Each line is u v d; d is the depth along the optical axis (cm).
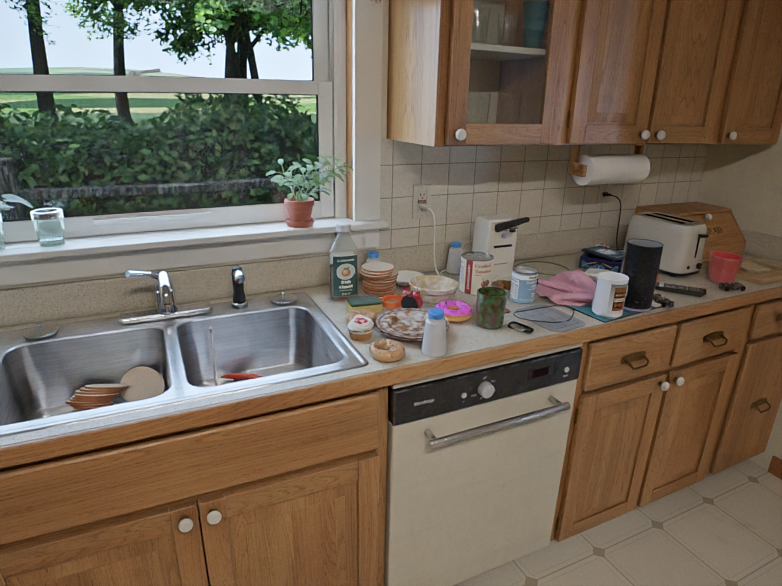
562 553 184.5
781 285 184.2
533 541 169.6
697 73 173.6
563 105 156.6
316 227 162.9
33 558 100.2
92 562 106.2
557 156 200.3
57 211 133.8
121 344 137.6
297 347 158.4
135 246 141.8
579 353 149.0
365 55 156.2
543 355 144.8
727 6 169.9
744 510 204.8
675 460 192.2
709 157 235.6
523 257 206.9
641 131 170.6
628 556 183.3
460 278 170.3
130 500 105.4
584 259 197.0
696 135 182.5
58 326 137.9
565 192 207.6
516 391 142.8
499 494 154.4
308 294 165.6
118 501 104.3
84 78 134.9
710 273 186.8
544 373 145.2
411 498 139.3
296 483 121.5
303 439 118.6
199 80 146.7
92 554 106.1
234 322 149.1
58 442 93.4
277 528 123.4
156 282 140.8
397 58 155.2
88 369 135.6
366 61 156.9
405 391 126.3
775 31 183.9
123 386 131.4
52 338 131.0
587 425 161.7
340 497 128.6
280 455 117.4
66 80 133.4
